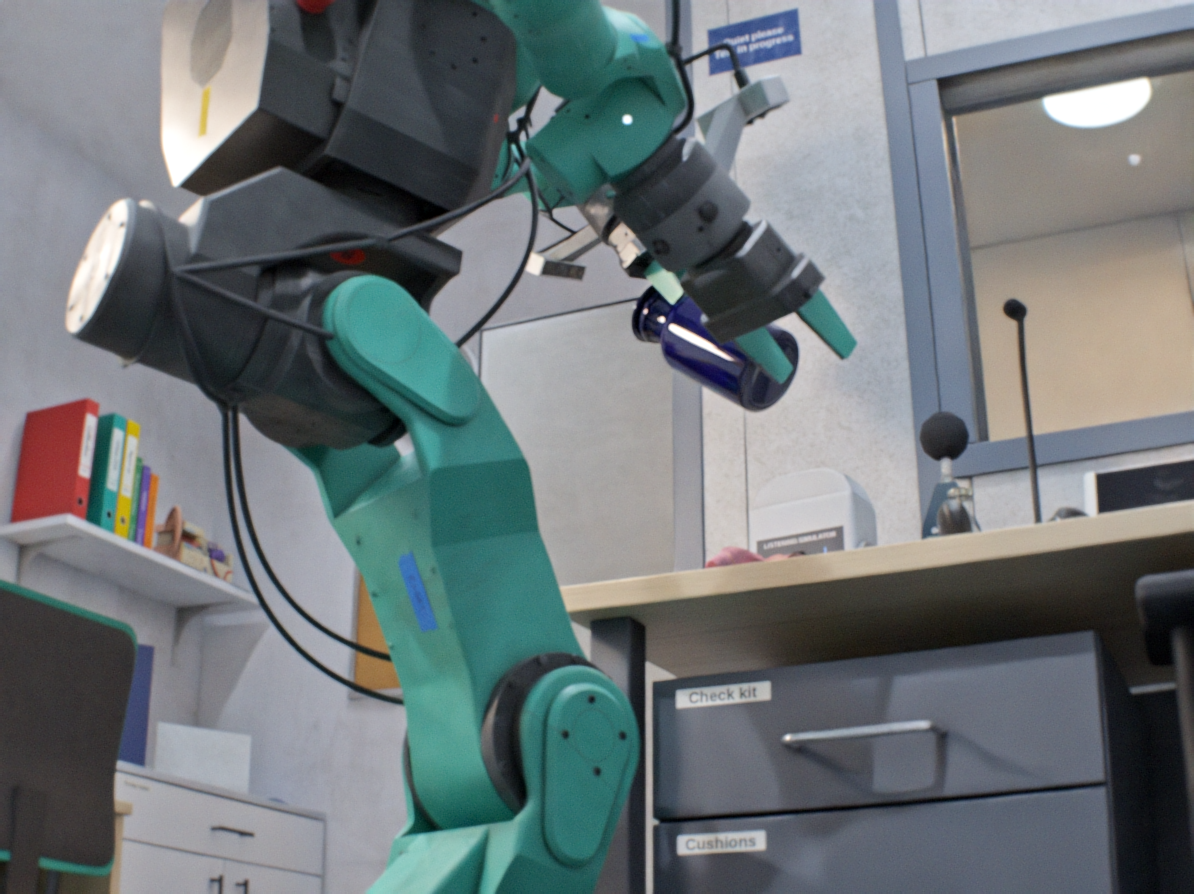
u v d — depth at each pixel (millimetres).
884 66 2147
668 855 1300
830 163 2135
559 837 1105
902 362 1986
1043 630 1437
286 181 1158
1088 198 3112
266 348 1127
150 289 1073
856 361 2015
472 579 1182
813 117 2173
